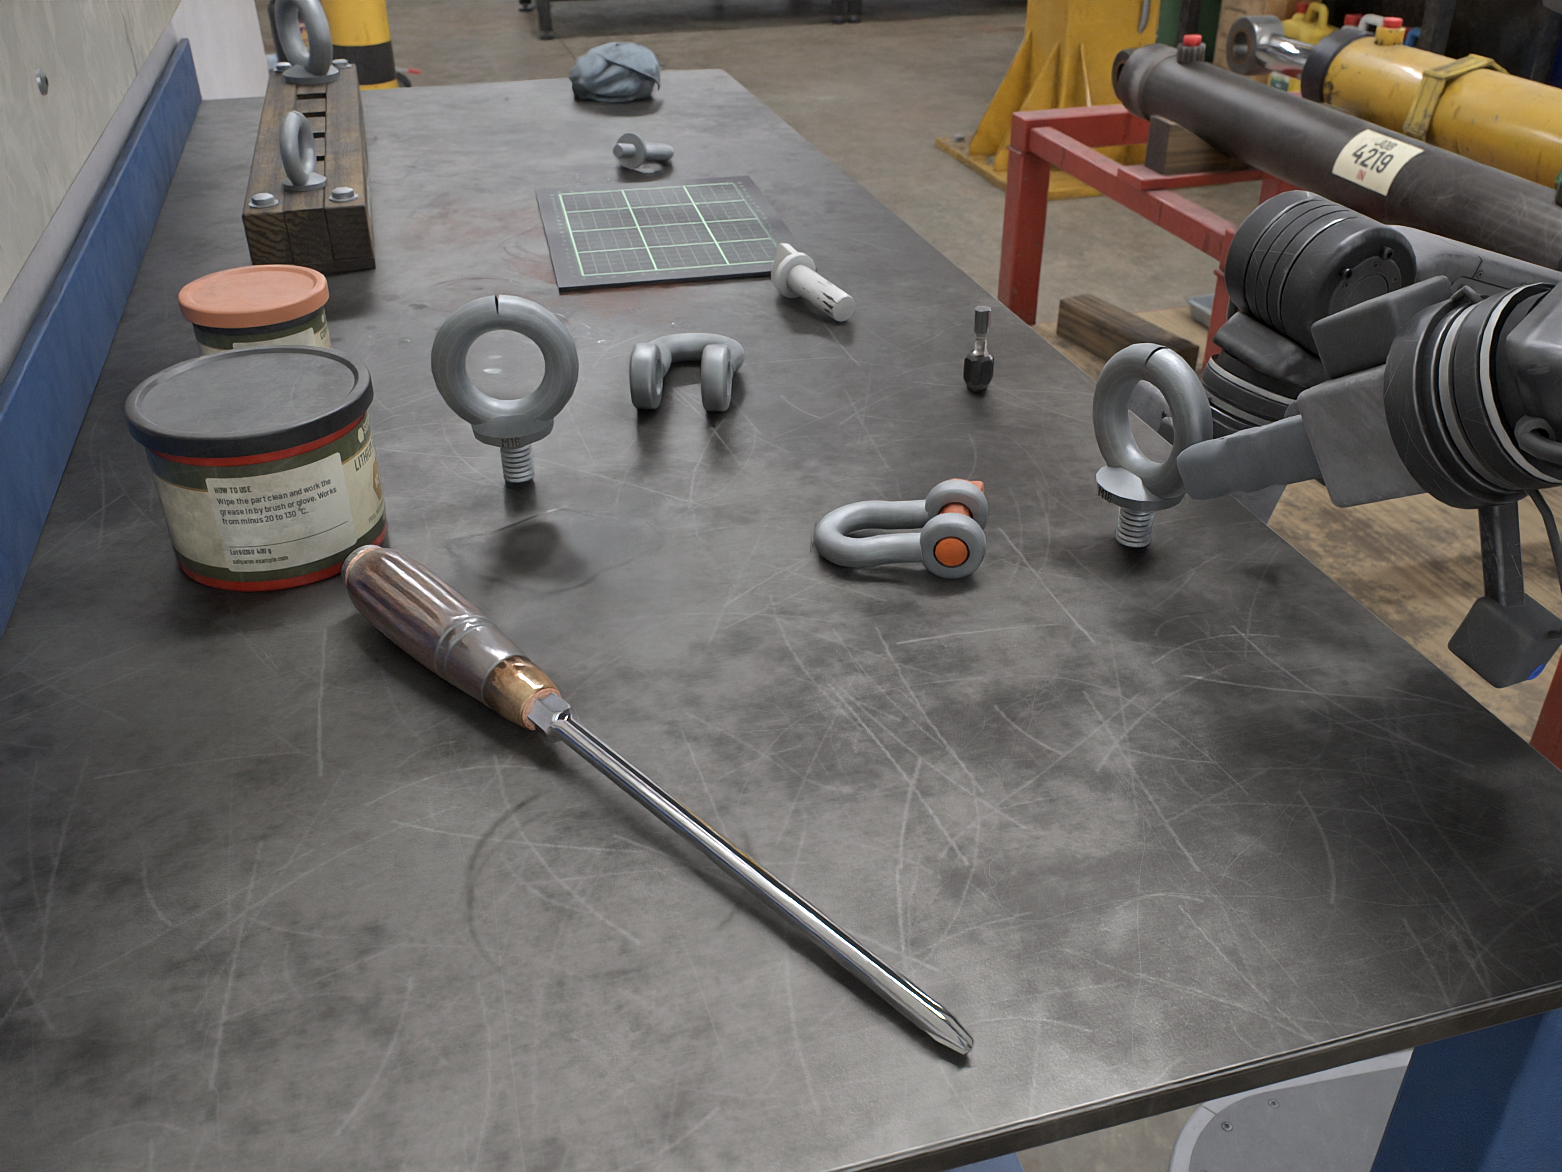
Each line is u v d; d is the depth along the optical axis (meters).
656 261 0.943
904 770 0.481
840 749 0.491
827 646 0.547
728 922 0.419
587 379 0.778
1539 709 1.554
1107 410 0.601
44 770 0.483
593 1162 0.349
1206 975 0.401
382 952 0.410
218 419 0.559
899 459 0.690
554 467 0.684
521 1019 0.388
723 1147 0.352
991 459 0.689
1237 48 2.456
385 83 2.553
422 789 0.473
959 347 0.817
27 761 0.487
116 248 0.879
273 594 0.582
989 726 0.502
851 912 0.423
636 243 0.977
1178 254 3.616
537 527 0.630
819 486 0.665
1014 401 0.750
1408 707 0.511
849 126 4.835
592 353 0.811
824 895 0.429
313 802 0.468
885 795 0.470
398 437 0.714
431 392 0.763
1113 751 0.490
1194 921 0.419
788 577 0.593
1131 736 0.497
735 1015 0.389
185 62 1.315
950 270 0.936
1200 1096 0.374
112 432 0.720
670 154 1.168
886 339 0.829
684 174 1.147
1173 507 0.646
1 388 0.621
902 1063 0.374
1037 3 4.158
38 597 0.581
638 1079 0.370
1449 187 1.587
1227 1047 0.379
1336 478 0.473
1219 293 1.877
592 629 0.558
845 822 0.458
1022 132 2.391
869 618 0.565
